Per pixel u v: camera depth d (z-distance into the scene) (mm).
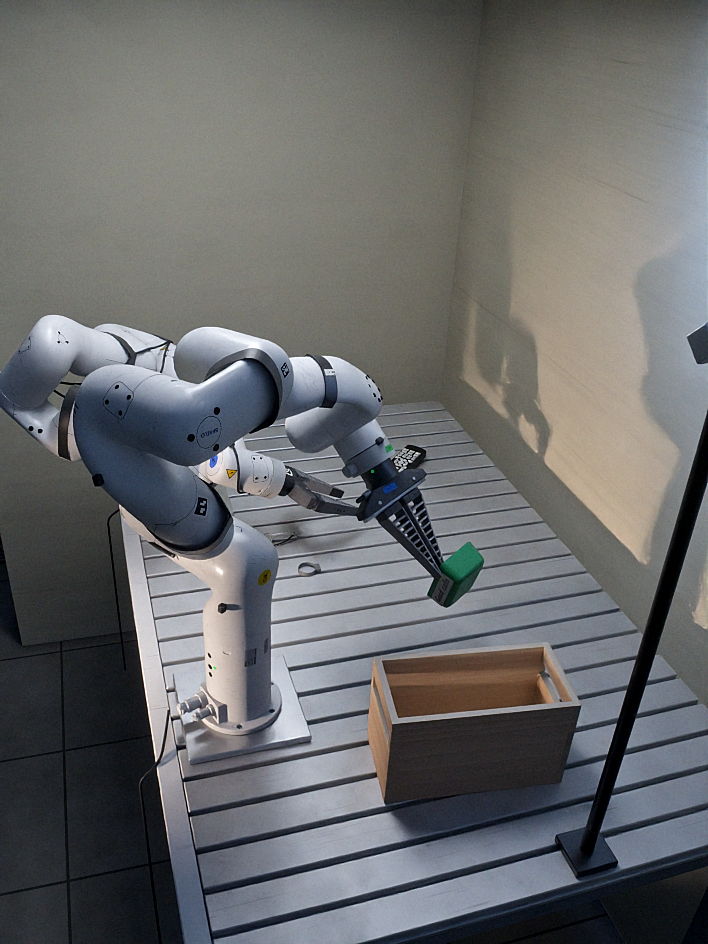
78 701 2446
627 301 1651
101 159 2005
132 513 969
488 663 1221
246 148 2088
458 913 1026
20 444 2300
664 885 1727
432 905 1034
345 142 2149
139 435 884
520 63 1936
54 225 2048
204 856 1077
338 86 2076
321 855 1087
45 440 1429
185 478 975
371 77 2088
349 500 1816
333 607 1512
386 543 1693
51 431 1425
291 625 1466
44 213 2028
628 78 1567
